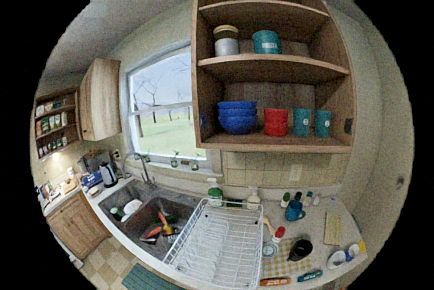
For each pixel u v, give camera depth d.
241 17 0.282
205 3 0.261
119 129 0.877
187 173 0.813
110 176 0.764
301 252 0.279
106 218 0.417
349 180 0.505
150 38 0.590
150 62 0.718
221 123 0.413
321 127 0.335
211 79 0.413
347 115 0.233
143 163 0.757
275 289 0.150
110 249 0.589
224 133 0.463
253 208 0.621
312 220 0.442
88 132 0.684
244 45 0.478
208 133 0.408
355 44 0.215
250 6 0.210
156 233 0.557
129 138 0.930
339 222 0.328
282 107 0.527
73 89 0.558
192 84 0.307
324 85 0.349
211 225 0.537
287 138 0.352
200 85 0.327
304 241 0.287
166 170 0.865
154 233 0.544
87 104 0.571
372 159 0.390
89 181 0.628
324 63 0.200
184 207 0.701
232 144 0.327
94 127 0.602
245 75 0.424
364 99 0.340
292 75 0.359
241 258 0.337
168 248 0.481
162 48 0.589
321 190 0.573
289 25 0.274
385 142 0.257
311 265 0.195
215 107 0.472
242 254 0.357
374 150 0.371
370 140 0.380
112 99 0.751
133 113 0.851
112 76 0.683
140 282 0.354
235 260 0.330
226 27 0.298
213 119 0.454
